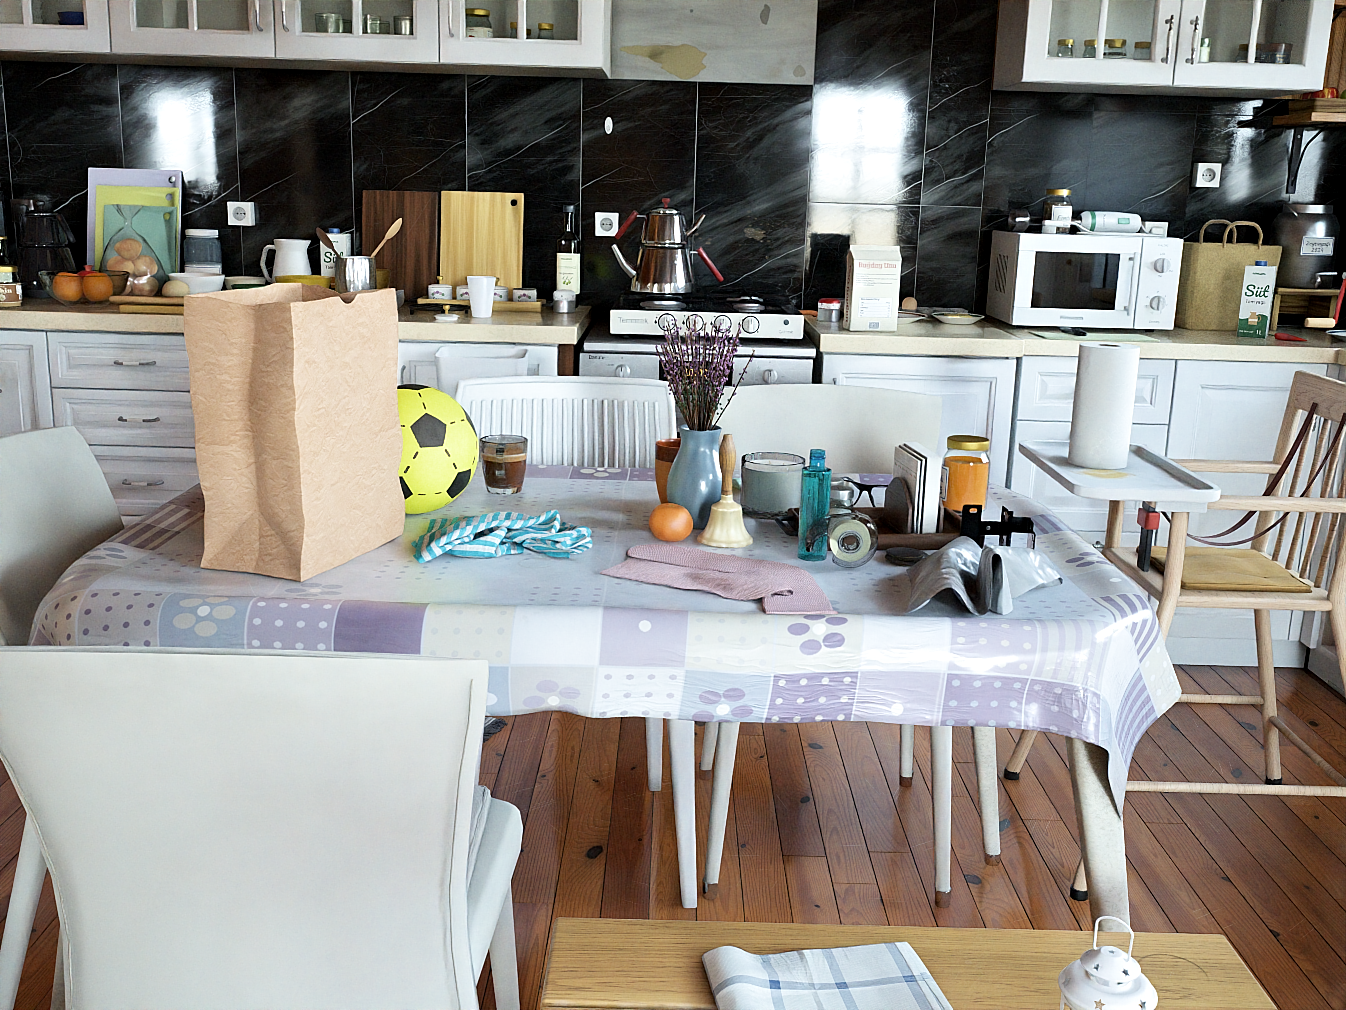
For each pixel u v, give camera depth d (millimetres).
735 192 3860
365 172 3847
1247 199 3864
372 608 1558
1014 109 3806
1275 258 3691
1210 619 3565
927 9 3741
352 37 3438
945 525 2034
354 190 3859
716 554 1851
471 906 1460
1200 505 2321
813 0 3738
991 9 3741
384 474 1841
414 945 1302
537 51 3445
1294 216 3726
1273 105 3803
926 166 3843
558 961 1401
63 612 1574
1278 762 2895
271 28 3432
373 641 1538
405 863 1260
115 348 3386
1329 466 2469
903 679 1551
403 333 3344
